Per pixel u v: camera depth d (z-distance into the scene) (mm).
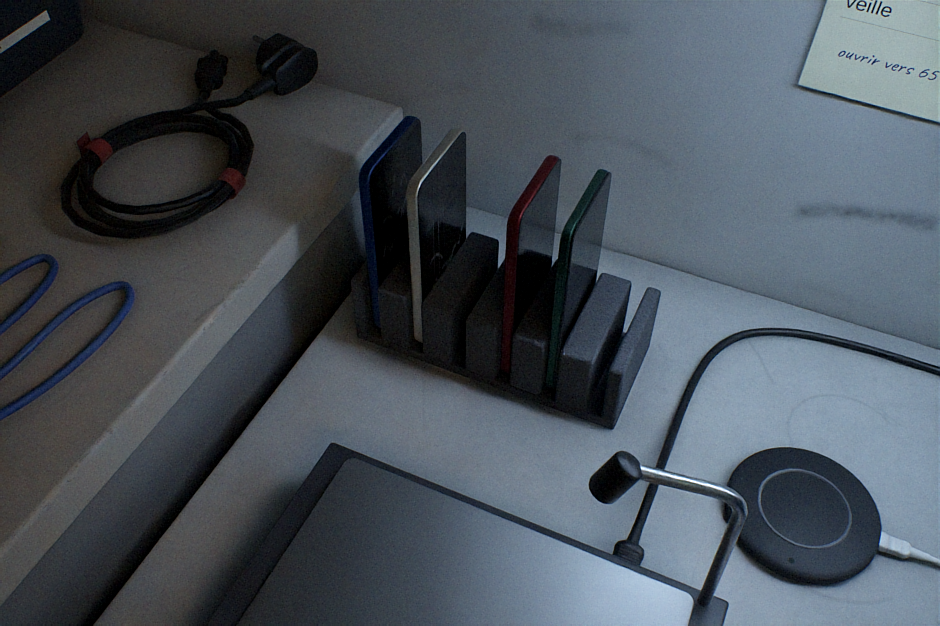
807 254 686
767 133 633
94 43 789
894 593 552
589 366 598
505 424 636
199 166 673
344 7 716
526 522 532
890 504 595
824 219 659
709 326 702
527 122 715
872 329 702
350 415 640
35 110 720
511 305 600
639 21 618
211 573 557
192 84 747
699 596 496
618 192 722
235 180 638
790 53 589
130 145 689
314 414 641
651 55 631
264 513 586
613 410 617
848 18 556
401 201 637
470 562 508
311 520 525
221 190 630
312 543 515
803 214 664
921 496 599
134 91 739
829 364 676
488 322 619
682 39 614
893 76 567
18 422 512
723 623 492
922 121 582
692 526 582
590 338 610
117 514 563
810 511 579
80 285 586
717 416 642
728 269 727
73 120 711
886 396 656
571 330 616
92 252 608
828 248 674
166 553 566
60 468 491
